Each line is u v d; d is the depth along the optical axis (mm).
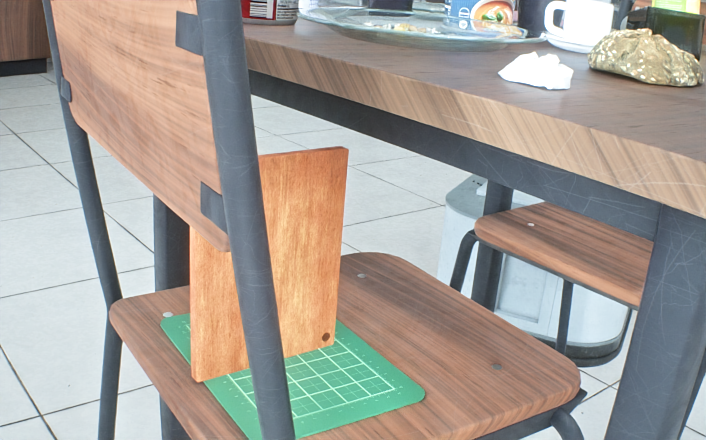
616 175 425
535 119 463
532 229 1138
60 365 1475
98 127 640
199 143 428
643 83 642
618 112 491
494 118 488
